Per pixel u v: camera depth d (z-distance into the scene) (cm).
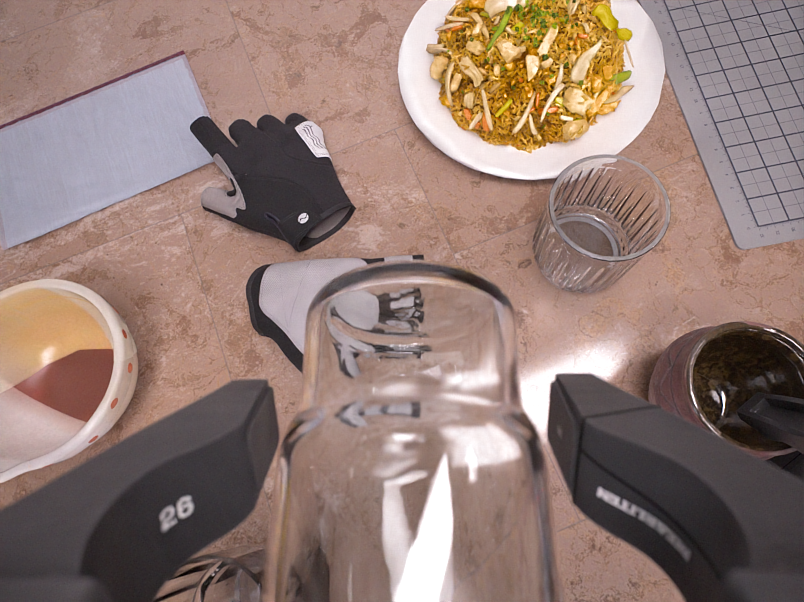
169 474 9.2
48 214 48.3
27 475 41.8
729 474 8.3
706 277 42.5
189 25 54.0
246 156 43.8
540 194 45.7
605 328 41.9
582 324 42.1
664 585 36.5
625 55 48.3
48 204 48.6
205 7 54.5
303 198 42.7
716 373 39.2
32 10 56.0
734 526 7.5
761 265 42.5
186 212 47.7
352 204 44.1
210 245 46.6
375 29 52.1
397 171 47.4
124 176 48.9
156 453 9.3
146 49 53.4
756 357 36.0
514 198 45.8
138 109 51.0
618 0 49.3
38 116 51.6
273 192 42.9
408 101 47.5
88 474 8.8
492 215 45.5
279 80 51.2
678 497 8.8
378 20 52.4
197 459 9.5
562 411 11.1
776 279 42.1
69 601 5.3
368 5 53.1
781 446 30.2
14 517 7.8
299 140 43.8
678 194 44.8
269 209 43.0
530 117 43.4
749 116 46.1
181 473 9.3
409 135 48.4
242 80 51.5
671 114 47.0
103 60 53.4
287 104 50.3
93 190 48.6
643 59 47.5
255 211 43.3
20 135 51.1
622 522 9.9
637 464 9.3
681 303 42.1
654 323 41.8
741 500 7.8
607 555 37.3
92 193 48.5
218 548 39.2
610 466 9.7
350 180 47.5
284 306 40.8
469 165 45.0
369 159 47.9
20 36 55.1
